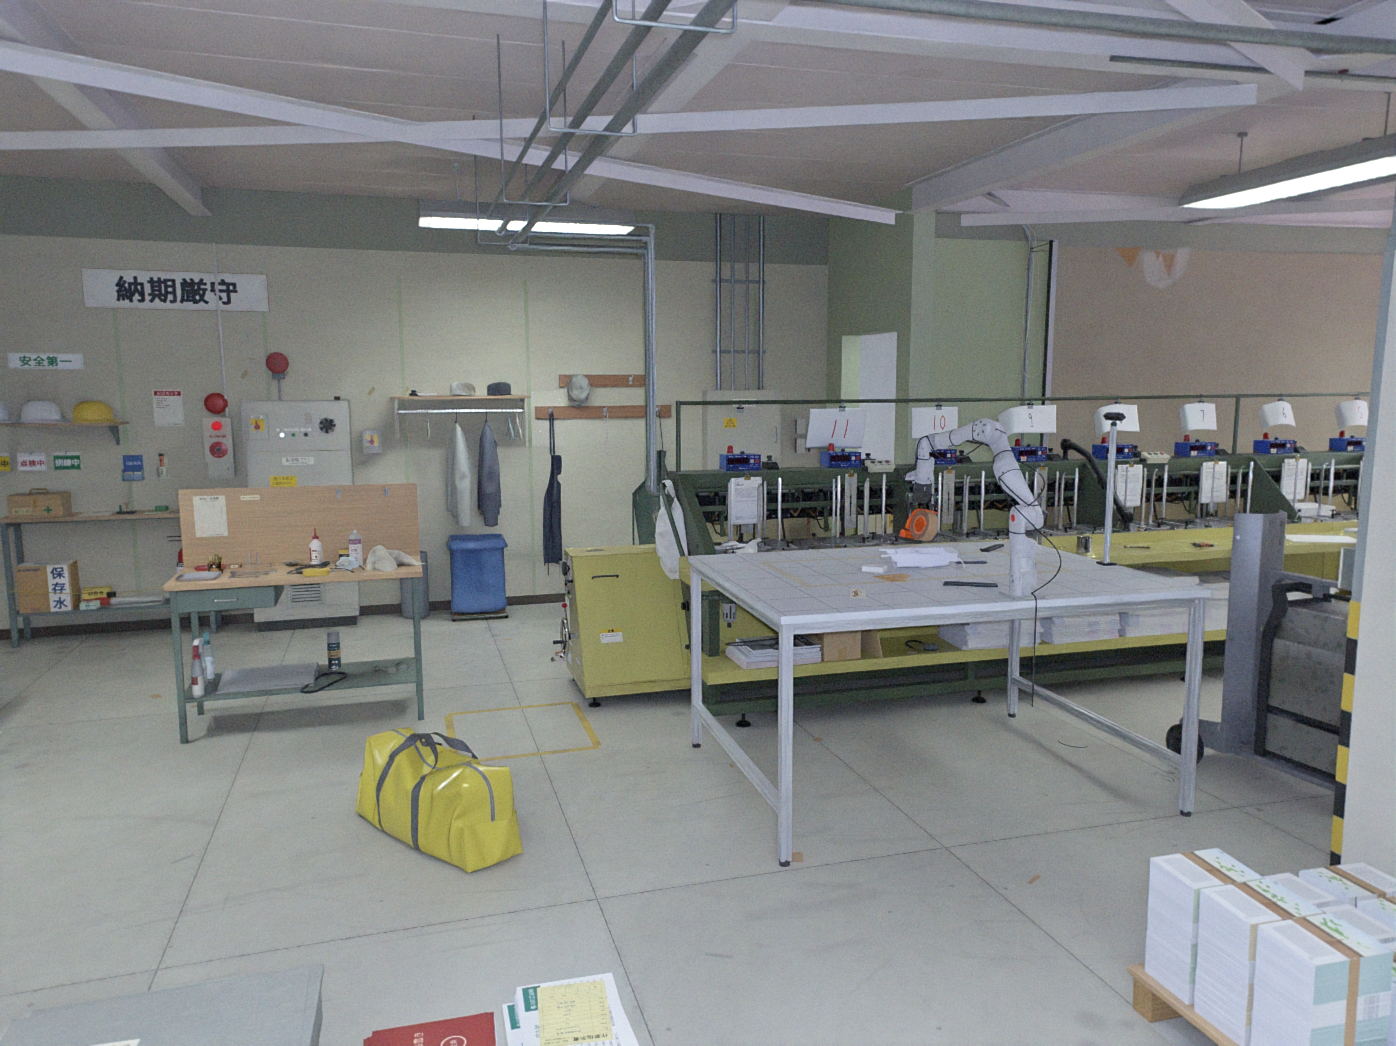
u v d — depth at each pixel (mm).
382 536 5555
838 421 6049
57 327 6866
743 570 4382
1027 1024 2778
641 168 5343
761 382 8267
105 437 7028
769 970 3023
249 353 7209
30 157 6166
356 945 3176
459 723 5215
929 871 3626
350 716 5340
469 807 3615
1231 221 7611
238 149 5884
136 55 4239
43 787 4456
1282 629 4254
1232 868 2732
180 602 4862
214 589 4898
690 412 8180
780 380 8363
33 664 6400
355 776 4527
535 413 7807
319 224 7228
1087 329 7475
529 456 7857
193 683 4969
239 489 5322
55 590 6858
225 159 6148
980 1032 2743
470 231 7520
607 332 7905
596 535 8093
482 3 3068
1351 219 7951
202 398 7163
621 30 3893
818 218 8272
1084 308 7444
